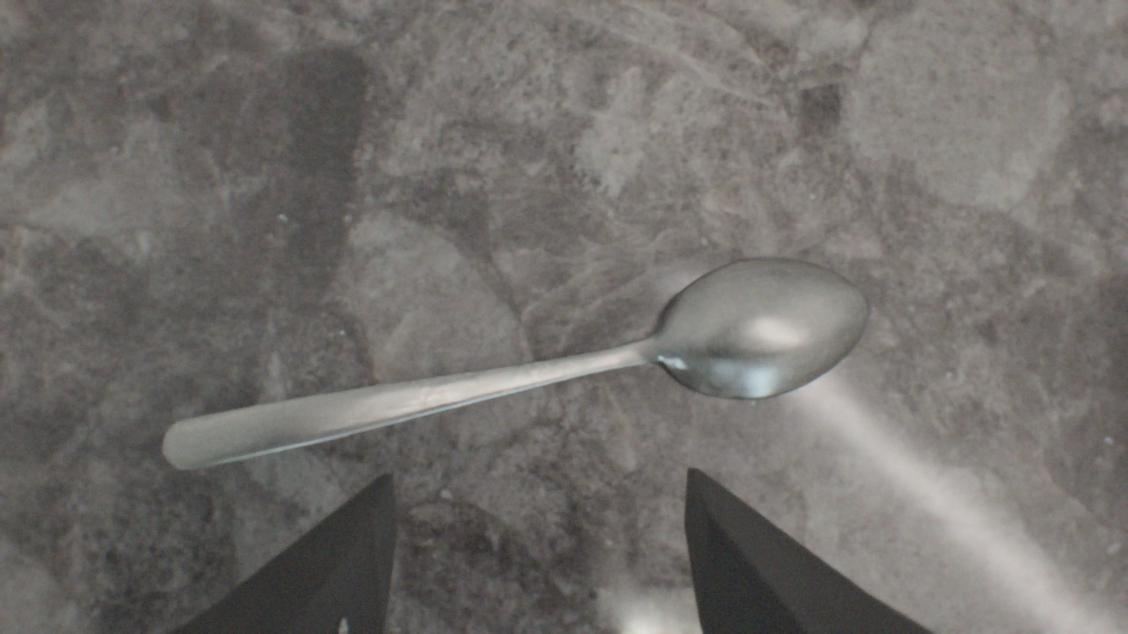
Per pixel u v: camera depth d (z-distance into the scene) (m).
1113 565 0.174
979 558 0.172
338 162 0.173
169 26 0.174
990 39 0.184
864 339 0.176
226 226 0.170
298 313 0.170
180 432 0.150
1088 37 0.185
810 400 0.174
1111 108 0.184
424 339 0.170
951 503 0.173
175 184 0.171
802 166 0.178
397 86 0.175
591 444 0.170
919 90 0.181
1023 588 0.172
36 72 0.171
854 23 0.182
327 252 0.171
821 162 0.179
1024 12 0.185
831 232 0.177
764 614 0.091
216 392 0.167
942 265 0.178
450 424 0.169
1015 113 0.182
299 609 0.085
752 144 0.178
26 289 0.167
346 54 0.175
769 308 0.164
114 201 0.170
